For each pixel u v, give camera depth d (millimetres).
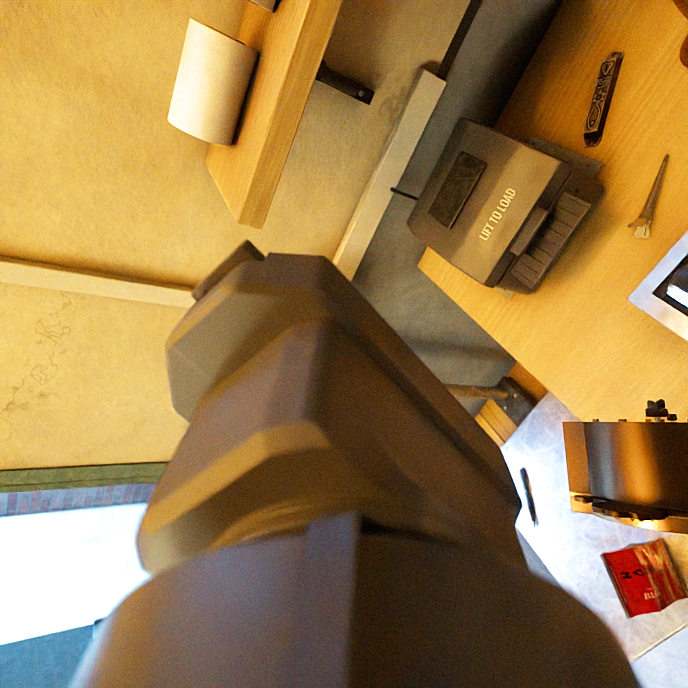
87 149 521
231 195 463
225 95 426
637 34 537
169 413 820
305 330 97
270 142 404
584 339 551
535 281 530
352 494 72
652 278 453
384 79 609
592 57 582
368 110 626
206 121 433
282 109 391
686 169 479
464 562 51
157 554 82
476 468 121
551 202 517
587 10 595
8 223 535
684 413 457
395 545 52
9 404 680
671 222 485
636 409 494
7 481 762
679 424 220
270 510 74
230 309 101
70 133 506
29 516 3371
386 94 623
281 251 708
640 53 532
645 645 799
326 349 89
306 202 674
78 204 553
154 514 80
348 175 675
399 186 722
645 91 522
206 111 428
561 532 946
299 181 649
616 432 238
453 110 678
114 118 514
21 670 1353
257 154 410
